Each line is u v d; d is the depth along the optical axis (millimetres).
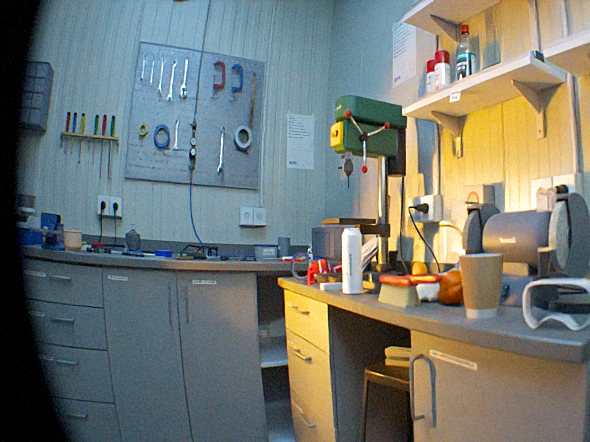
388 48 2165
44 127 1266
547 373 663
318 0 2733
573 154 1253
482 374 781
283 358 1815
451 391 847
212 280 1540
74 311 1022
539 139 1384
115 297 1190
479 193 1492
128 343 1206
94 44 1560
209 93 2133
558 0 1333
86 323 1061
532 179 1400
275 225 2419
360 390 1390
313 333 1433
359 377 1394
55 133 1361
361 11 2449
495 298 862
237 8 2291
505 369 737
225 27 2231
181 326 1407
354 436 1347
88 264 1117
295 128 2565
